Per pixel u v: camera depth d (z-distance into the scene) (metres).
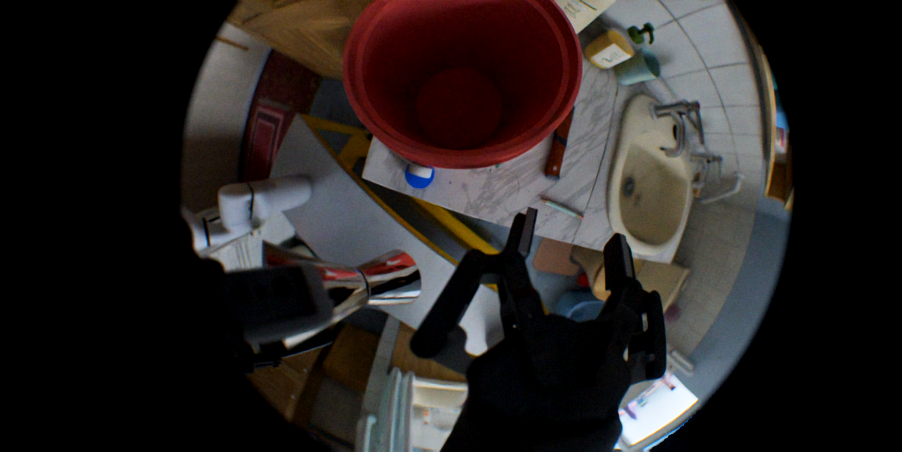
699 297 0.519
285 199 0.307
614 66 0.321
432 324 0.063
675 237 0.438
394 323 1.133
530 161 0.323
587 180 0.347
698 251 0.681
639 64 0.246
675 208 0.474
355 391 0.665
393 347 0.958
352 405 0.495
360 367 0.795
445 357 0.058
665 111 0.300
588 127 0.332
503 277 0.088
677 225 0.444
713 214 0.630
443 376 0.853
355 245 0.468
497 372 0.050
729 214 0.483
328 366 0.613
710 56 0.117
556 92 0.131
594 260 1.009
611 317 0.070
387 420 0.301
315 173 0.420
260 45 0.470
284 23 0.178
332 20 0.236
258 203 0.211
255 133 0.782
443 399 0.939
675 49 0.188
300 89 0.862
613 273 0.099
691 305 0.552
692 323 0.463
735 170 0.286
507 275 0.085
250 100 0.684
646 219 0.560
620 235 0.110
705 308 0.424
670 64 0.237
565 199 0.344
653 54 0.233
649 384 0.430
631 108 0.334
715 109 0.215
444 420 0.727
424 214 0.861
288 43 0.340
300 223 0.425
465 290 0.077
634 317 0.060
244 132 0.731
